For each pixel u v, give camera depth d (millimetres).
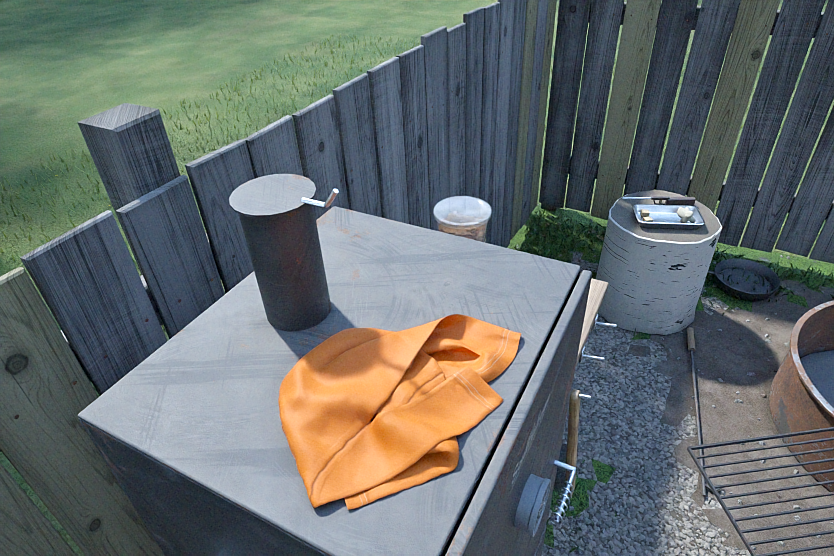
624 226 2124
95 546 930
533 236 2900
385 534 461
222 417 567
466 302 693
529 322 658
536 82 2465
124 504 964
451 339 622
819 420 1681
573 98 2643
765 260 2622
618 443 1879
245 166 1014
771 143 2356
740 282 2507
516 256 766
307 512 480
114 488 935
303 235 601
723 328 2292
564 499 871
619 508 1694
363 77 1280
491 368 589
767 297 2409
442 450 504
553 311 672
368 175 1406
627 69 2461
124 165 869
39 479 808
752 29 2170
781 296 2433
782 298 2423
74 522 881
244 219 584
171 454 534
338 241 817
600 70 2518
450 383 572
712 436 1881
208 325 681
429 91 1582
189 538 638
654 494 1725
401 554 447
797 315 2336
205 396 590
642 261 2111
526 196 2800
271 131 1053
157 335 935
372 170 1417
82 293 795
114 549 969
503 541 631
